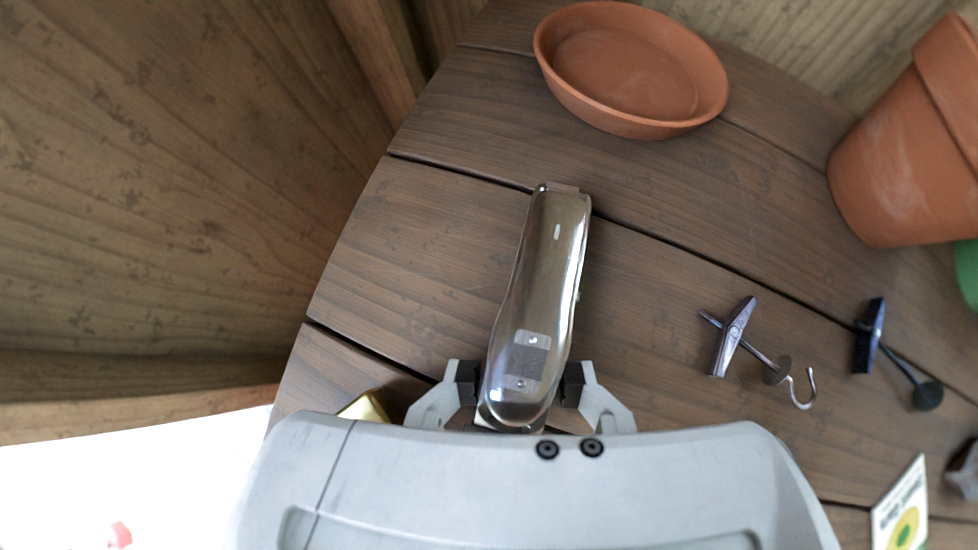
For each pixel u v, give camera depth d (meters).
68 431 0.104
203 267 0.278
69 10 0.067
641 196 0.167
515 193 0.176
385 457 0.088
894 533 0.076
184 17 0.148
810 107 0.166
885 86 0.131
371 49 0.344
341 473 0.082
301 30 0.267
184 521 0.974
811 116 0.164
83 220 0.139
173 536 0.957
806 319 0.135
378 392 0.151
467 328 0.162
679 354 0.145
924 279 0.118
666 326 0.149
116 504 1.029
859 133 0.112
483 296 0.165
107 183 0.151
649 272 0.156
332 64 0.339
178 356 0.265
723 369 0.129
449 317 0.164
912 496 0.079
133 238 0.189
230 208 0.290
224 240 0.297
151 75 0.150
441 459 0.086
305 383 0.166
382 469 0.084
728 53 0.186
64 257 0.129
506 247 0.169
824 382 0.124
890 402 0.108
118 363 0.180
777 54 0.213
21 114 0.069
